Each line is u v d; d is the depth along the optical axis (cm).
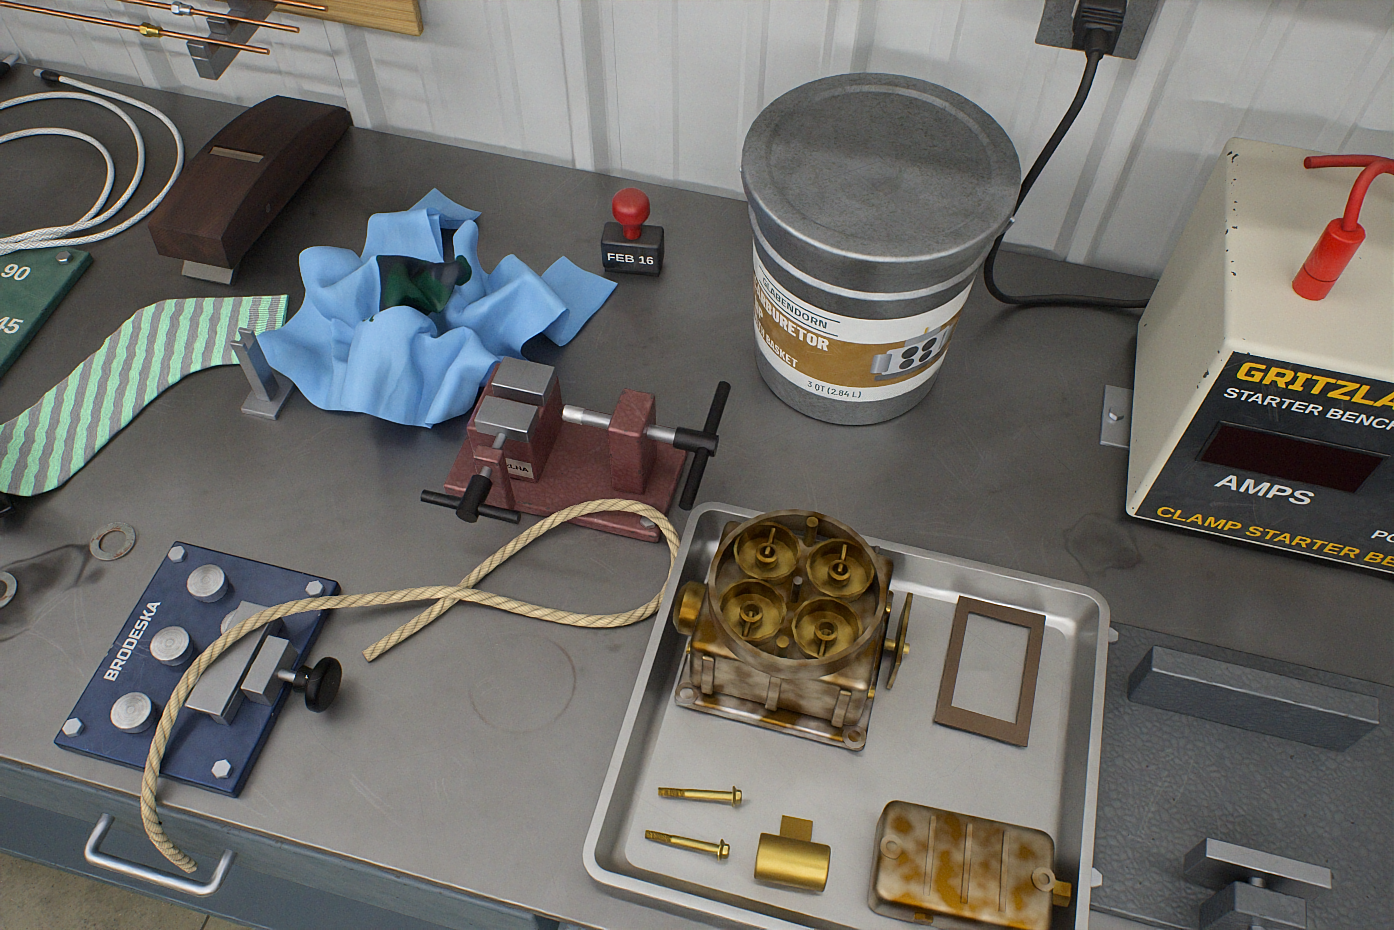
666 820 74.0
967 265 79.0
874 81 84.1
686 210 105.8
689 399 93.5
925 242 74.8
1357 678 78.9
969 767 76.1
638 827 73.8
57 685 79.2
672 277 101.1
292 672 77.0
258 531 86.2
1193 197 96.0
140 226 104.3
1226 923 66.9
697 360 95.8
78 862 144.9
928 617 82.3
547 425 86.2
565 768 76.1
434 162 109.3
